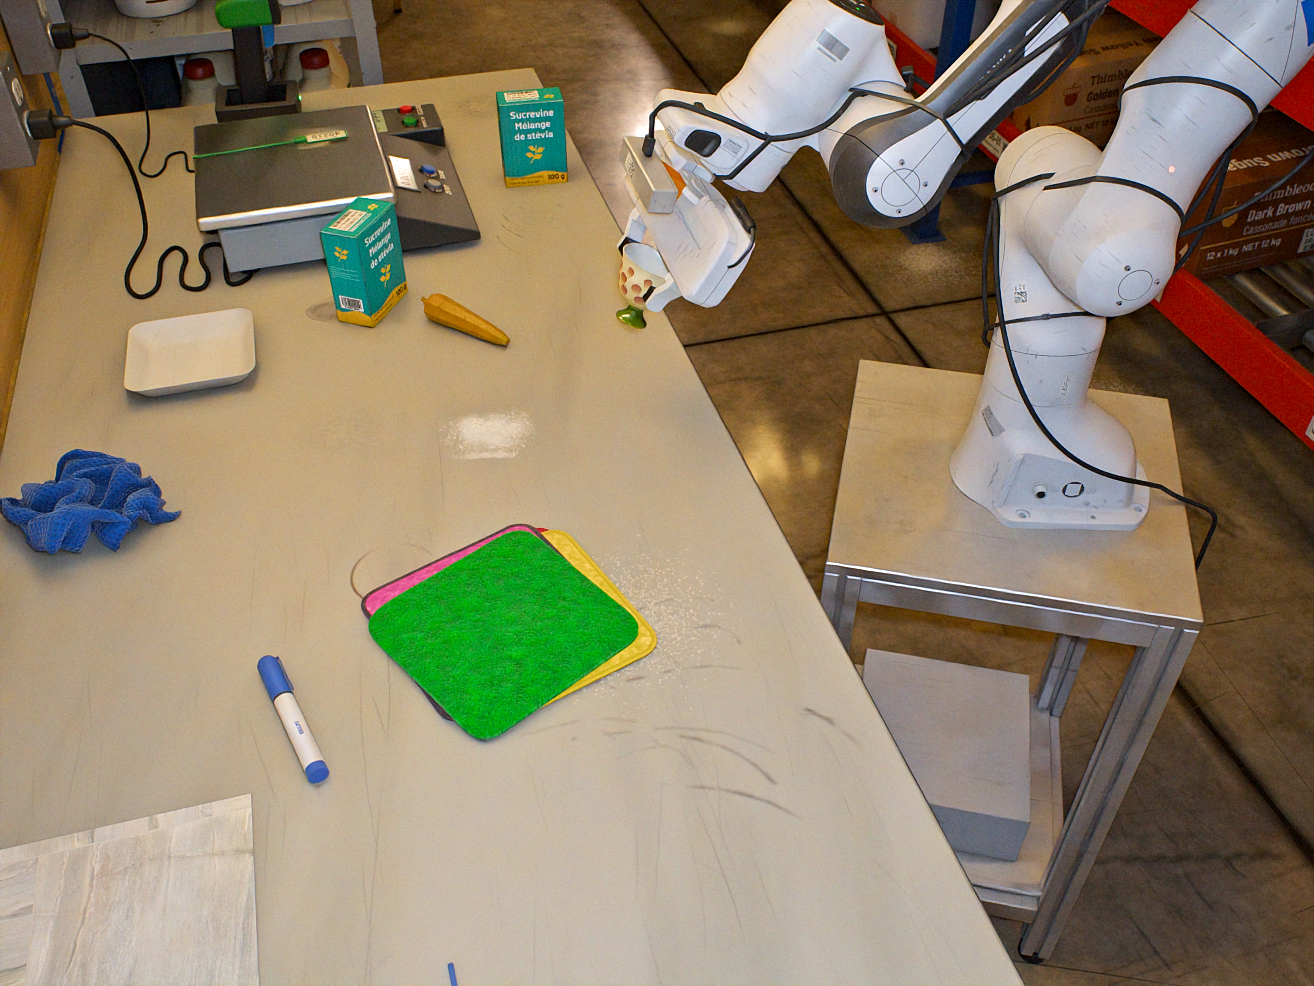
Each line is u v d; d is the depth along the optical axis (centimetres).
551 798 92.3
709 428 127.0
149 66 275.3
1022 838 161.8
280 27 191.2
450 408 129.7
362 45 195.9
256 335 140.3
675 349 138.1
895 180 98.2
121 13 195.3
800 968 82.0
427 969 82.0
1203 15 103.8
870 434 143.9
